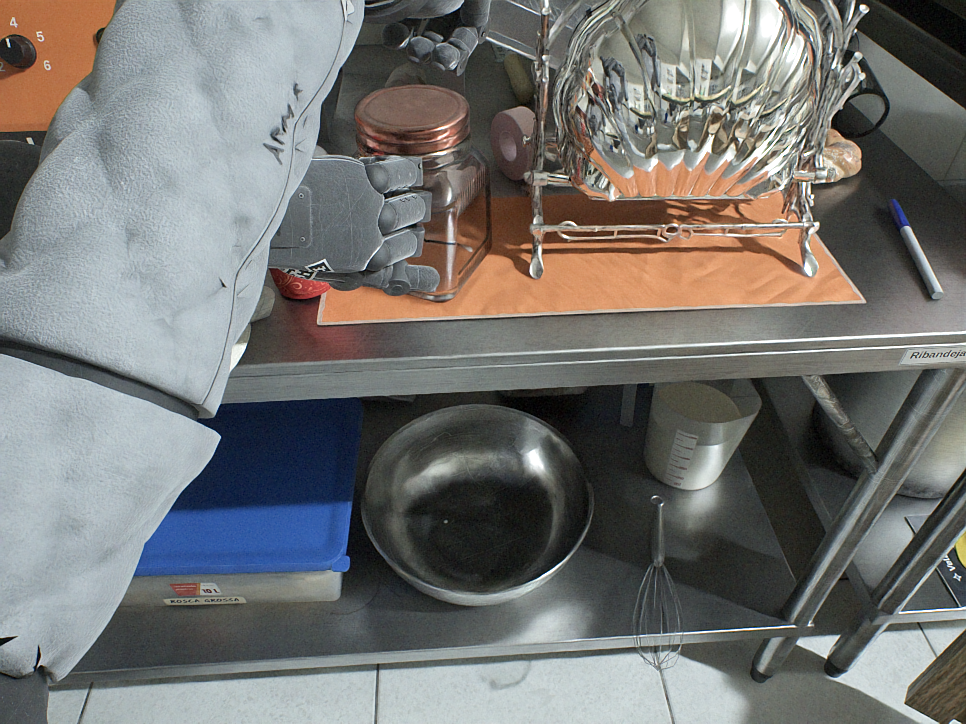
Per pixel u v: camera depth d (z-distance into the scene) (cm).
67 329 16.8
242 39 20.1
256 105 20.1
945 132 121.4
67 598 16.2
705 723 106.2
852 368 57.5
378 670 112.3
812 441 117.9
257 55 20.1
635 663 112.9
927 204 69.7
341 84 92.5
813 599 91.5
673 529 107.8
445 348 54.4
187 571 88.0
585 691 109.7
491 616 97.7
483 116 85.1
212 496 95.9
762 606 98.6
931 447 101.7
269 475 98.5
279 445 102.4
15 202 30.1
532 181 58.5
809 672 111.7
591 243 64.7
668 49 49.5
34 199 17.9
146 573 88.1
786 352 55.8
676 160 54.5
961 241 64.9
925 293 59.2
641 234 61.0
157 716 107.3
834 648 107.6
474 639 95.3
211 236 19.0
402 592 100.4
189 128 18.9
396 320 56.7
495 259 62.9
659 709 107.7
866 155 77.3
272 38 20.6
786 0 50.4
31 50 59.8
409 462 111.1
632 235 61.0
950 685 94.7
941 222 67.3
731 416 109.3
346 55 24.9
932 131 121.1
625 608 98.5
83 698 109.3
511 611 98.2
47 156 18.9
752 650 114.4
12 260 17.9
